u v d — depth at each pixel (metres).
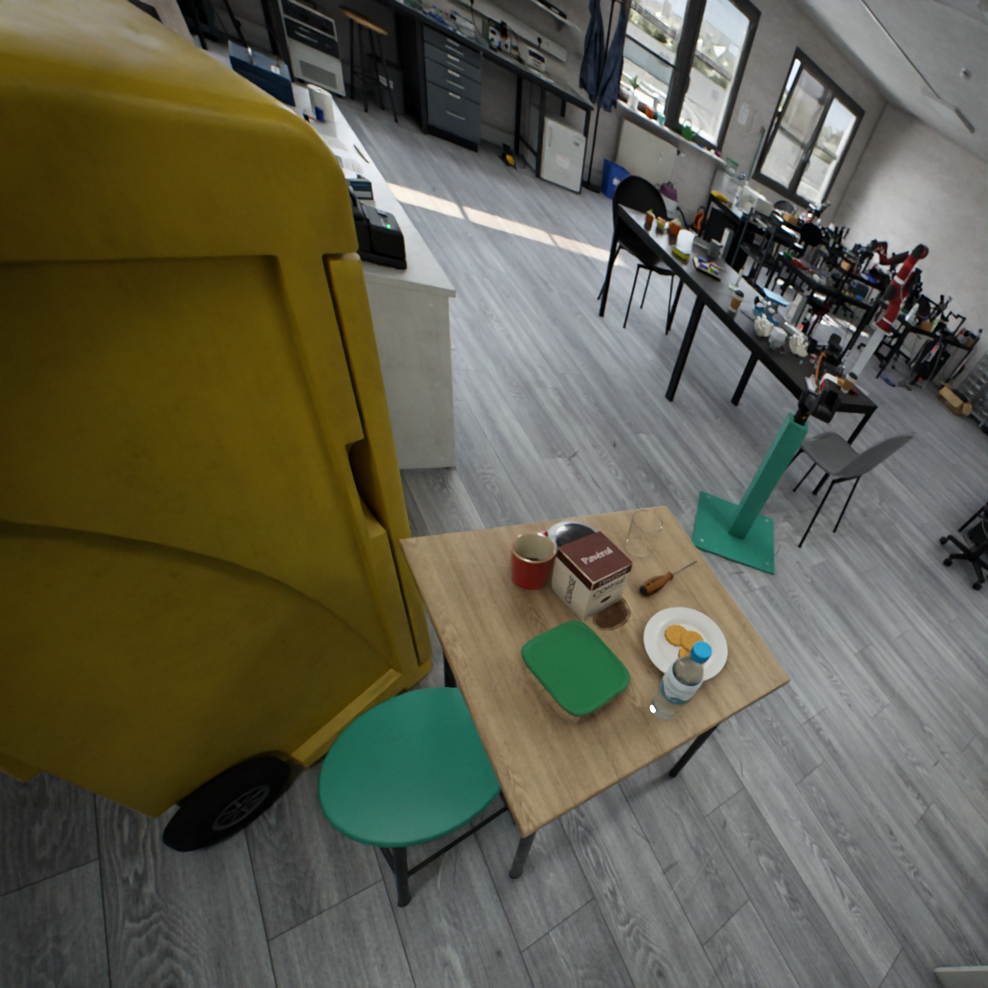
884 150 7.424
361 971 0.948
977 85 4.159
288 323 0.561
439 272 1.441
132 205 0.398
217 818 0.904
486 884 1.121
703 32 5.310
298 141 0.468
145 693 0.679
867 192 7.778
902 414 5.547
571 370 2.785
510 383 2.430
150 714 0.704
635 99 5.288
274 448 0.629
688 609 0.996
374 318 1.355
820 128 6.923
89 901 0.854
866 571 2.860
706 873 1.359
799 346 2.570
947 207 6.987
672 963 1.188
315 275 0.546
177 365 0.493
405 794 0.815
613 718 0.784
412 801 0.814
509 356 2.583
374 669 1.159
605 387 2.839
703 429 3.066
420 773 0.844
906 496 3.943
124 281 0.428
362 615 0.979
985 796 2.087
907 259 4.219
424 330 1.452
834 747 1.873
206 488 0.583
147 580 0.598
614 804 1.365
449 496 1.796
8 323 0.385
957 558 3.406
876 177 7.615
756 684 0.972
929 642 2.676
